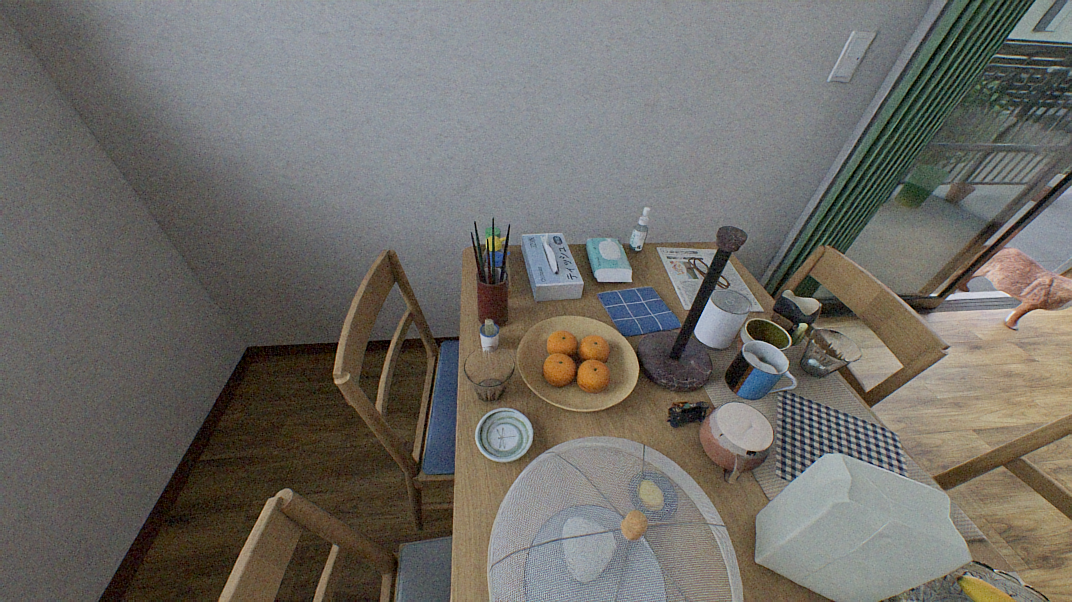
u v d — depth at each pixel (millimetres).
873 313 896
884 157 1093
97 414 943
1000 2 839
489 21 900
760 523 529
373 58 922
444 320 1574
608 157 1169
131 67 878
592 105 1058
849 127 1197
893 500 379
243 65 901
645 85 1039
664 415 676
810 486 436
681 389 706
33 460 808
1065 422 711
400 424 1389
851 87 1111
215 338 1362
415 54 927
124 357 1019
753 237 1464
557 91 1023
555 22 916
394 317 1527
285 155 1052
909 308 821
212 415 1323
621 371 732
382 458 1291
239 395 1439
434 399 980
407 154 1090
